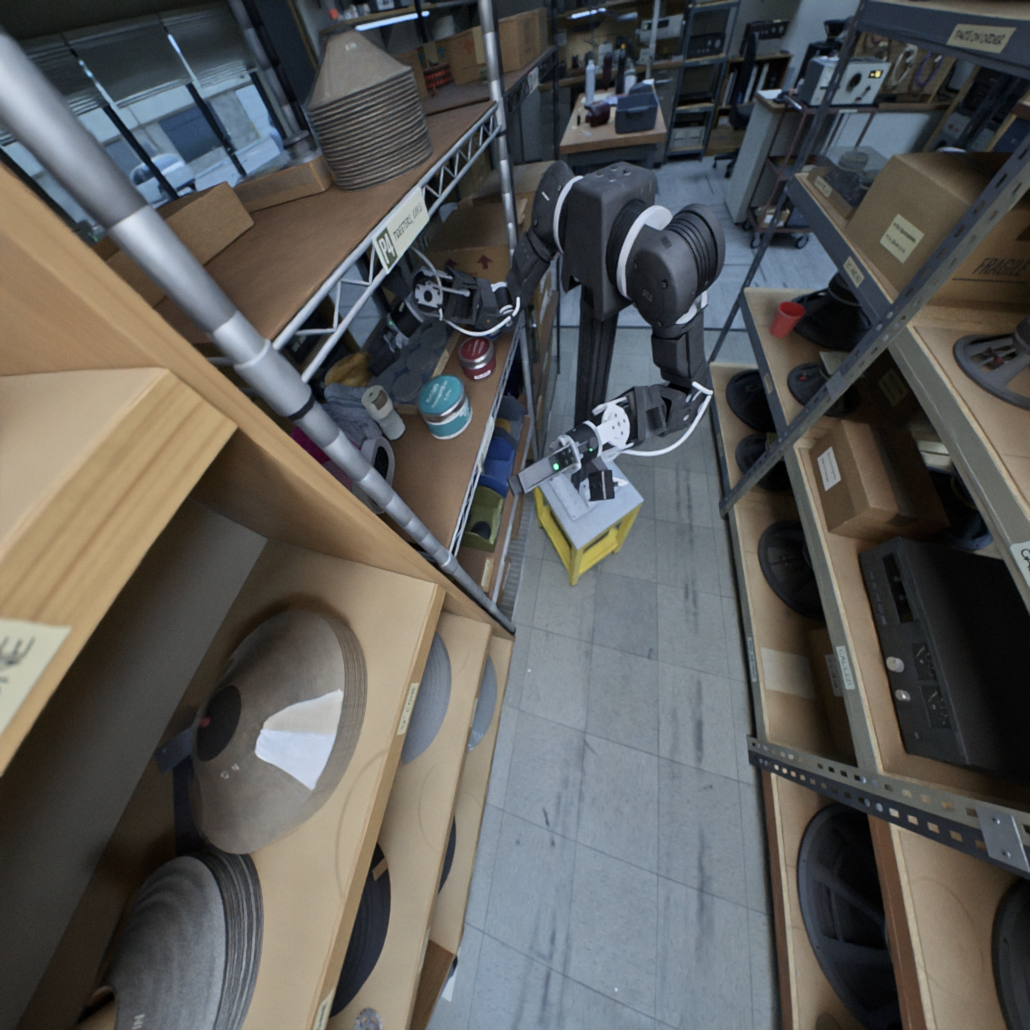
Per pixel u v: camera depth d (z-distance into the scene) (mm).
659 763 1009
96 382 141
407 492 593
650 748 1033
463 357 681
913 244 590
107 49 2221
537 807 1011
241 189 389
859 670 634
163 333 130
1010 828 348
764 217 2213
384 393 592
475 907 916
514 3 3137
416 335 783
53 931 303
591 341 574
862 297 697
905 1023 423
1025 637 499
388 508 339
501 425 1152
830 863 725
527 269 577
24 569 95
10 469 116
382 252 275
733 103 2842
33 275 99
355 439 618
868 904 630
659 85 3005
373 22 1781
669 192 3192
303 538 443
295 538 465
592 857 927
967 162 560
